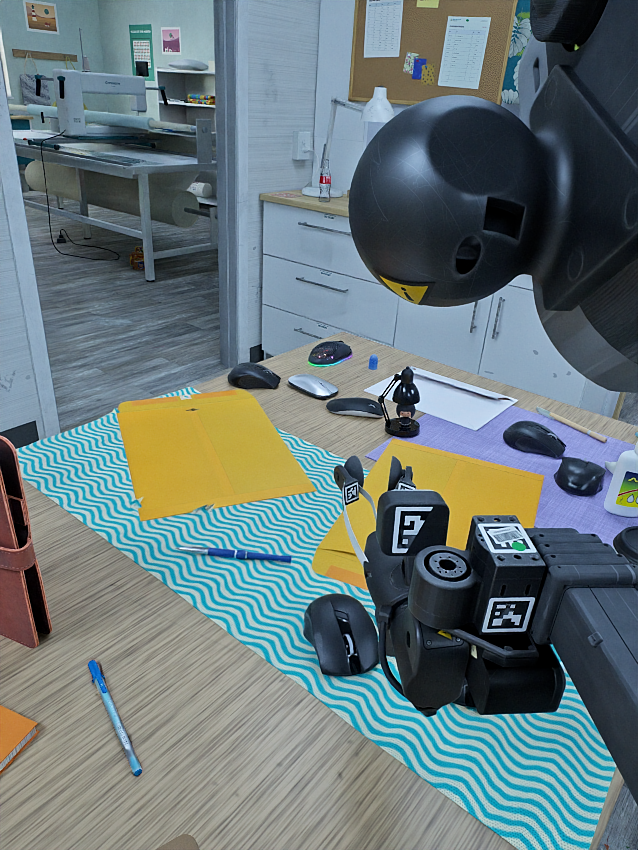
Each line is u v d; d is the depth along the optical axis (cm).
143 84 516.4
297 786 52.5
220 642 65.7
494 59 240.2
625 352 14.2
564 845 49.5
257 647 65.3
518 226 13.8
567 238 13.9
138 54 778.4
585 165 13.2
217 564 76.4
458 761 55.3
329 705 59.6
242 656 64.3
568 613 37.1
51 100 791.1
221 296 309.6
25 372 231.7
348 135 293.2
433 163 13.1
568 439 110.6
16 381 230.2
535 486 95.7
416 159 13.2
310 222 277.5
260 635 66.8
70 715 57.2
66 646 64.1
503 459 103.0
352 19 272.6
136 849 47.5
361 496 90.5
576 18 13.4
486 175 13.2
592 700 34.3
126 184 528.7
